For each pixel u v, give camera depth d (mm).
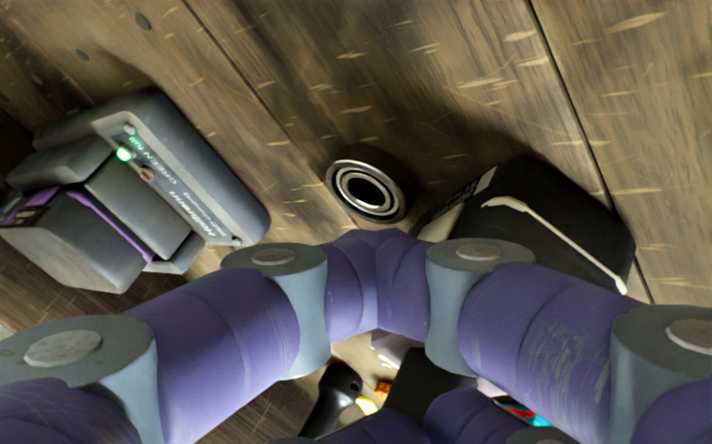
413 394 252
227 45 301
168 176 381
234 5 276
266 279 96
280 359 93
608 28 199
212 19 291
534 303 85
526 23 212
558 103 232
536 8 206
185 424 76
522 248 105
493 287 92
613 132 230
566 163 255
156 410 73
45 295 530
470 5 217
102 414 62
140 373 69
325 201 373
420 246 109
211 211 393
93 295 561
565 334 78
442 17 227
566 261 240
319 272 101
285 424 731
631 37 197
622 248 255
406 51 248
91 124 382
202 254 555
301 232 422
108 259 393
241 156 379
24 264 518
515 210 240
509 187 247
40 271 528
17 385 62
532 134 251
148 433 71
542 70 224
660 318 74
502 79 236
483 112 254
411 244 112
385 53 255
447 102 260
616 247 254
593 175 253
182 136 365
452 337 100
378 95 277
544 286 87
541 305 84
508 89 239
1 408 58
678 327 71
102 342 73
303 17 261
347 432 128
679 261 267
